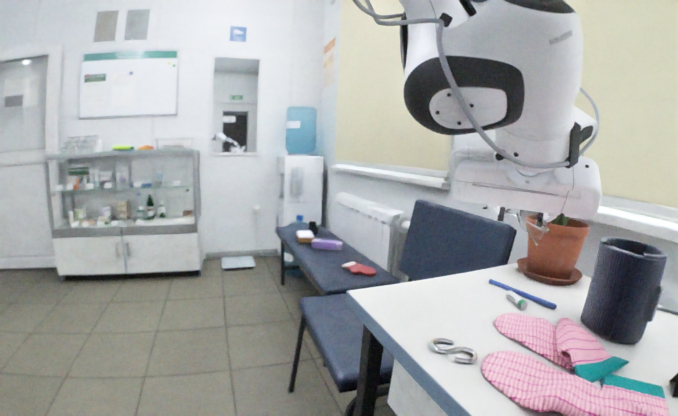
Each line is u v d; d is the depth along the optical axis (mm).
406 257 1139
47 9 1763
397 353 370
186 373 1240
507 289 520
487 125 256
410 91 268
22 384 899
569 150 271
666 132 460
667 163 468
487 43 217
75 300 1719
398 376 388
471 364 320
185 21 2258
